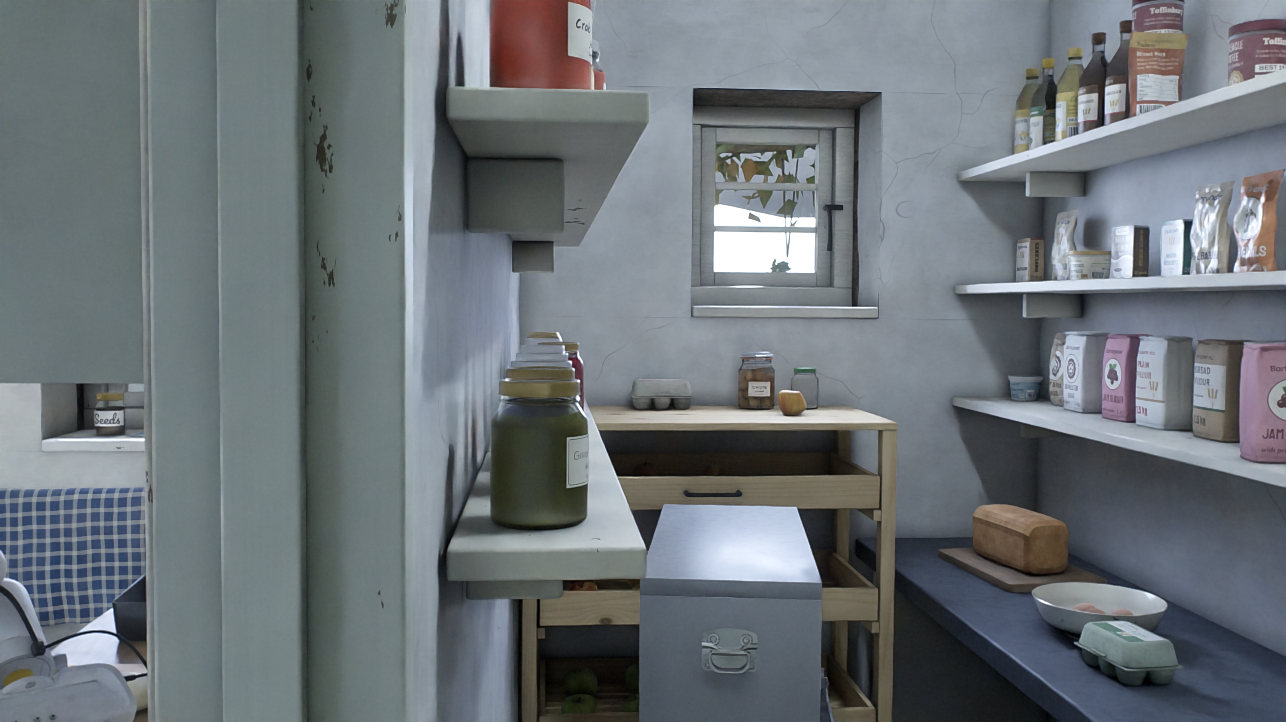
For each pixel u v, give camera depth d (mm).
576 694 2661
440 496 751
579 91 726
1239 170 2170
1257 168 2113
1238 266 1996
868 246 3096
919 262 3000
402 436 544
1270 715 1720
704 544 1843
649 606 1616
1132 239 2398
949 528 3040
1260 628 2098
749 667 1607
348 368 540
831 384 2994
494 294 1554
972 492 3040
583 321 2933
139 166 705
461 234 888
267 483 525
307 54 531
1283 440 1755
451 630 816
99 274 706
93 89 701
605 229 2925
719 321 2965
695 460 2937
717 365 2969
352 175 536
